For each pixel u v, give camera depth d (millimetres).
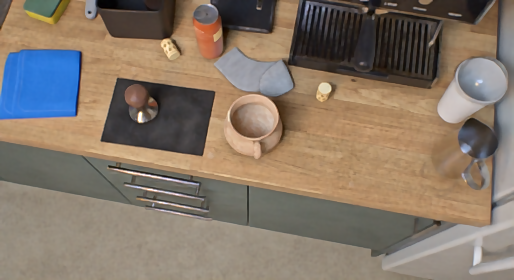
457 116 961
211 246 1814
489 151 902
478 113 1009
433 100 1016
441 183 960
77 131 983
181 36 1055
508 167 931
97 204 1857
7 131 981
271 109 905
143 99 915
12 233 1818
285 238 1828
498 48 1079
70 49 1041
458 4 761
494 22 1078
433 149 975
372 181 960
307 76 1029
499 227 931
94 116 994
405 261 1493
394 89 1023
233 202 1365
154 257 1799
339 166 968
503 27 1073
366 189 954
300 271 1791
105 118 993
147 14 958
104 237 1819
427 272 1605
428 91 1023
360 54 820
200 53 1022
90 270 1781
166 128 984
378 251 1701
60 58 1013
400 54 1018
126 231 1827
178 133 981
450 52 1053
